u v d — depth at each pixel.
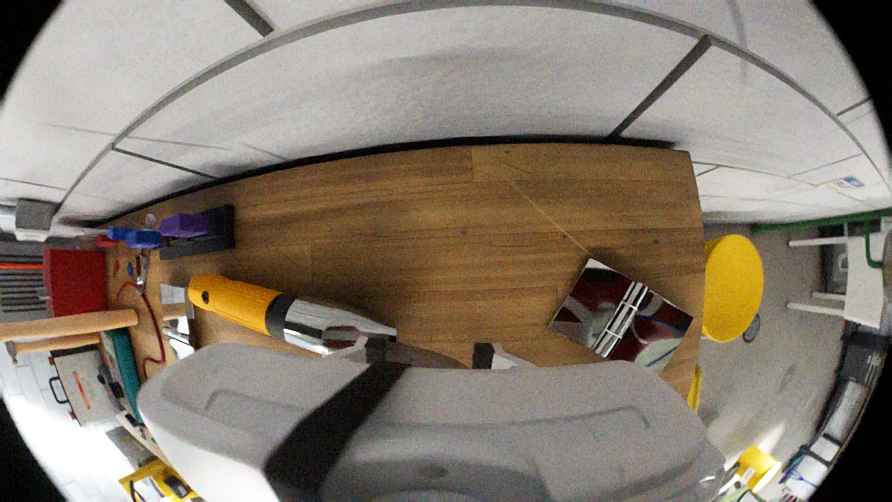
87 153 0.102
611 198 0.197
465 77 0.136
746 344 0.838
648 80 0.114
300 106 0.151
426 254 0.216
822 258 0.687
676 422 0.057
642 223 0.193
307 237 0.230
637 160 0.194
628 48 0.091
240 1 0.058
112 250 0.297
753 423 0.744
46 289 0.179
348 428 0.054
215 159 0.206
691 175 0.186
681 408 0.063
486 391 0.091
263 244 0.237
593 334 0.184
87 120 0.069
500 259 0.208
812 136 0.077
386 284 0.219
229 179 0.269
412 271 0.217
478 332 0.208
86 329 0.168
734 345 0.856
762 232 0.800
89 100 0.056
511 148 0.210
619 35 0.084
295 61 0.105
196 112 0.124
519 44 0.104
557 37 0.095
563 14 0.078
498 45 0.106
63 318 0.131
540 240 0.205
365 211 0.224
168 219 0.179
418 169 0.219
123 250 0.287
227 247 0.233
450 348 0.211
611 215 0.197
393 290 0.218
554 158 0.205
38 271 0.230
